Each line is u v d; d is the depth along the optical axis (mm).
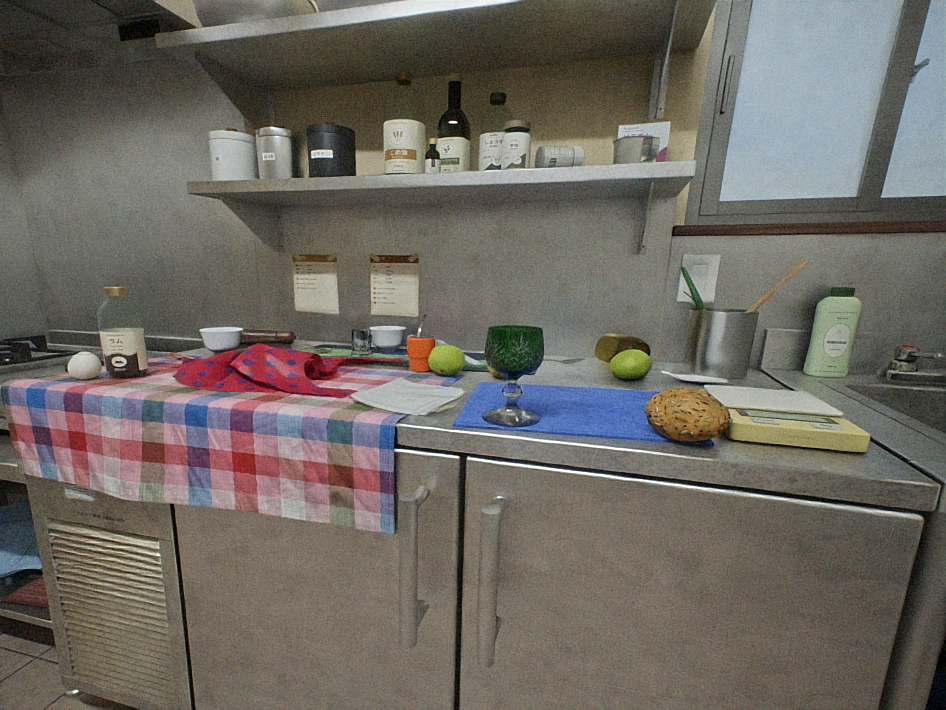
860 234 934
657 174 809
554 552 582
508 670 638
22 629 1170
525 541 589
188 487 706
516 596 610
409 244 1183
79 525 832
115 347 798
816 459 512
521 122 877
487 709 661
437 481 605
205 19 977
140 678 861
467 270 1157
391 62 1013
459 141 997
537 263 1109
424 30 879
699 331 914
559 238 1083
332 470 638
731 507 513
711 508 519
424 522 624
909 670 538
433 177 912
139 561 805
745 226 965
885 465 500
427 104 1100
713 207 1031
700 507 522
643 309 1068
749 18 948
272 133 1008
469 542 612
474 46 937
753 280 998
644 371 851
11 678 1036
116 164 1366
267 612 736
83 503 801
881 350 946
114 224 1415
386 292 1227
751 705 556
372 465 618
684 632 559
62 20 1148
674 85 964
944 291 919
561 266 1095
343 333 1289
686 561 539
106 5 1076
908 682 541
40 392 758
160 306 1437
